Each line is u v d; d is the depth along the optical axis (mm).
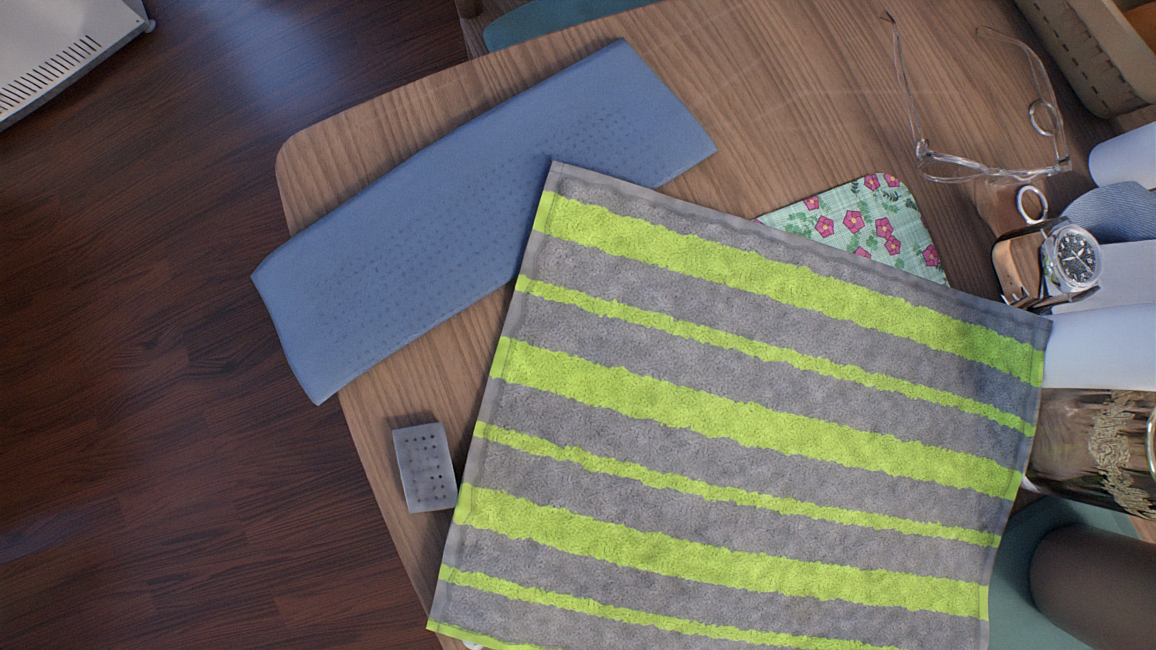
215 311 1066
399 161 354
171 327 1063
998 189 345
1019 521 309
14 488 1015
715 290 333
